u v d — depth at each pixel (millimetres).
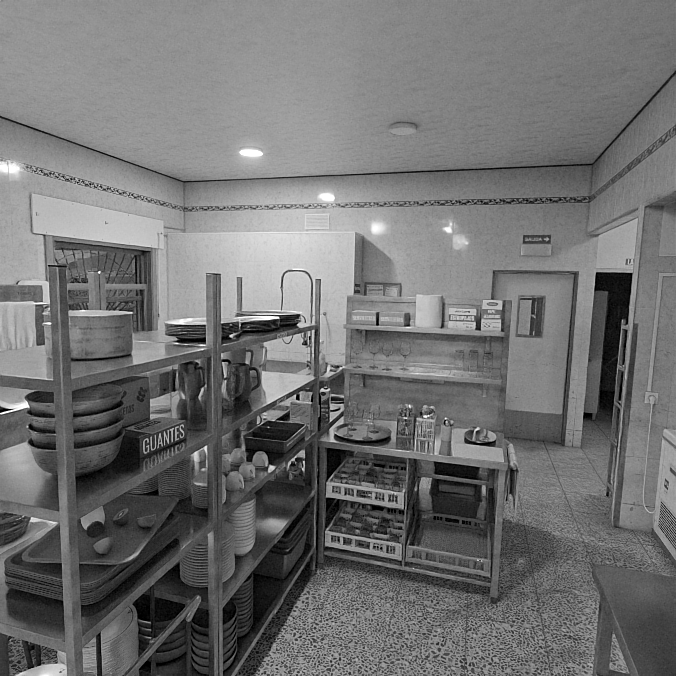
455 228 5719
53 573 1318
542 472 4799
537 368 5694
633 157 3775
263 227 6430
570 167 5300
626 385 3607
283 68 3094
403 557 2914
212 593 1814
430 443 2947
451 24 2527
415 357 3328
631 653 1278
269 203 6369
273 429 2744
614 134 4238
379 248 6008
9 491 1237
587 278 5367
